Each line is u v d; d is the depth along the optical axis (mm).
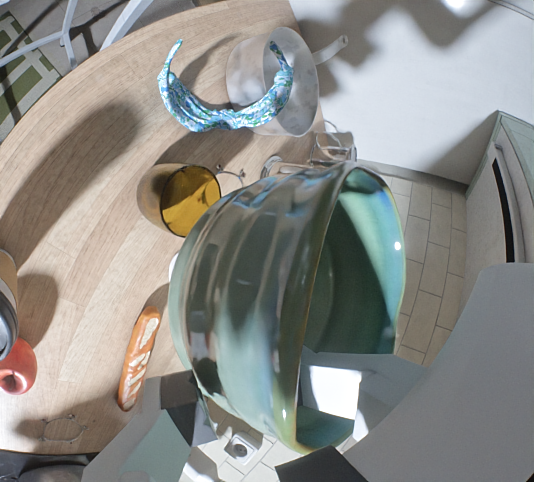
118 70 140
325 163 547
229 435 377
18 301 112
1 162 78
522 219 153
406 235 488
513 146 169
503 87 149
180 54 186
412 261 447
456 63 204
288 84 171
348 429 55
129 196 210
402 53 276
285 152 454
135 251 235
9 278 78
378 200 89
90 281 190
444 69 239
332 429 54
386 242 105
